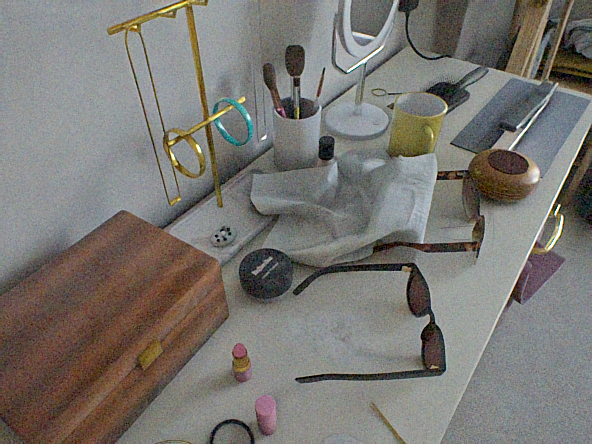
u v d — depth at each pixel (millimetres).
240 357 437
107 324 402
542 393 1244
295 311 532
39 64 414
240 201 662
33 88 419
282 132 669
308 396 457
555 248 1637
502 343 1357
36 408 347
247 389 462
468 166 693
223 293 488
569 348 1345
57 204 493
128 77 498
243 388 463
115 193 553
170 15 417
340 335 508
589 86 1584
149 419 440
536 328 1394
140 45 493
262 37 655
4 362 375
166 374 452
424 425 436
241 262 542
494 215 652
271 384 466
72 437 363
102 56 462
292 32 709
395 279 566
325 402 453
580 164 1680
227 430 433
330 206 663
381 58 1026
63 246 523
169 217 656
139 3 471
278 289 519
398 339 505
